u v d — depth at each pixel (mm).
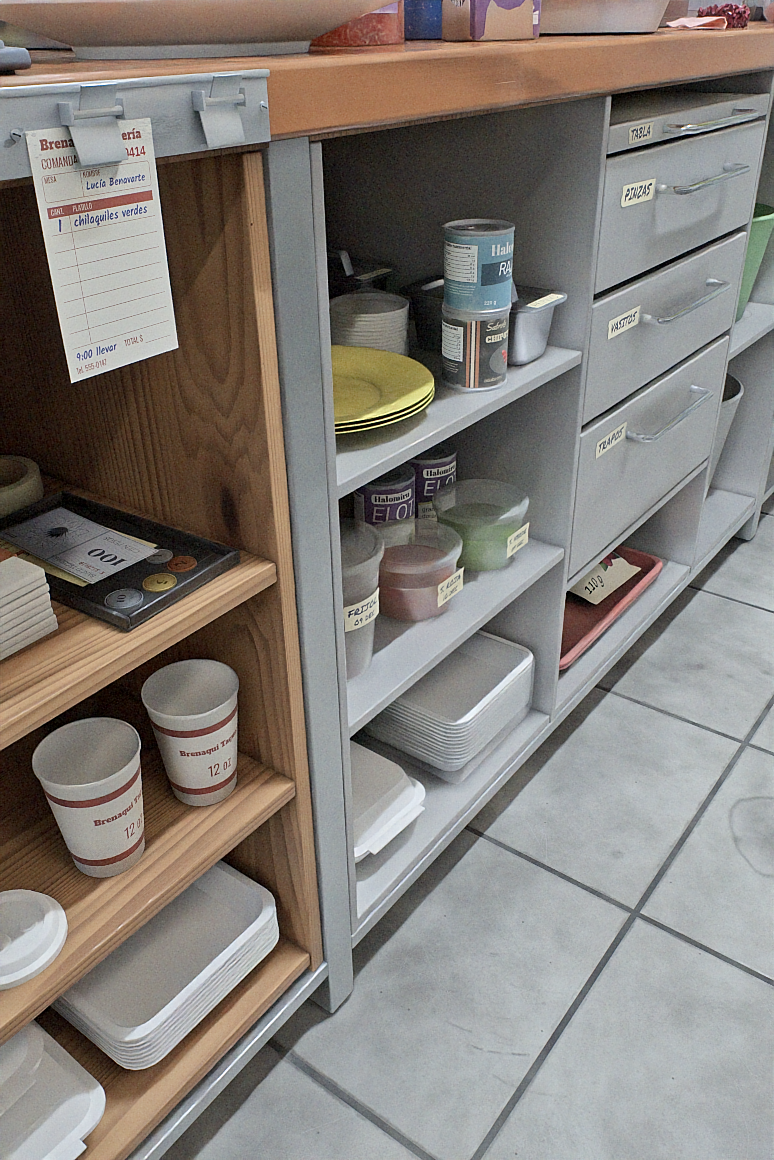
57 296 500
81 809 730
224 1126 975
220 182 628
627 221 1076
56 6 581
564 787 1393
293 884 958
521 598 1295
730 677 1615
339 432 833
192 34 620
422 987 1110
